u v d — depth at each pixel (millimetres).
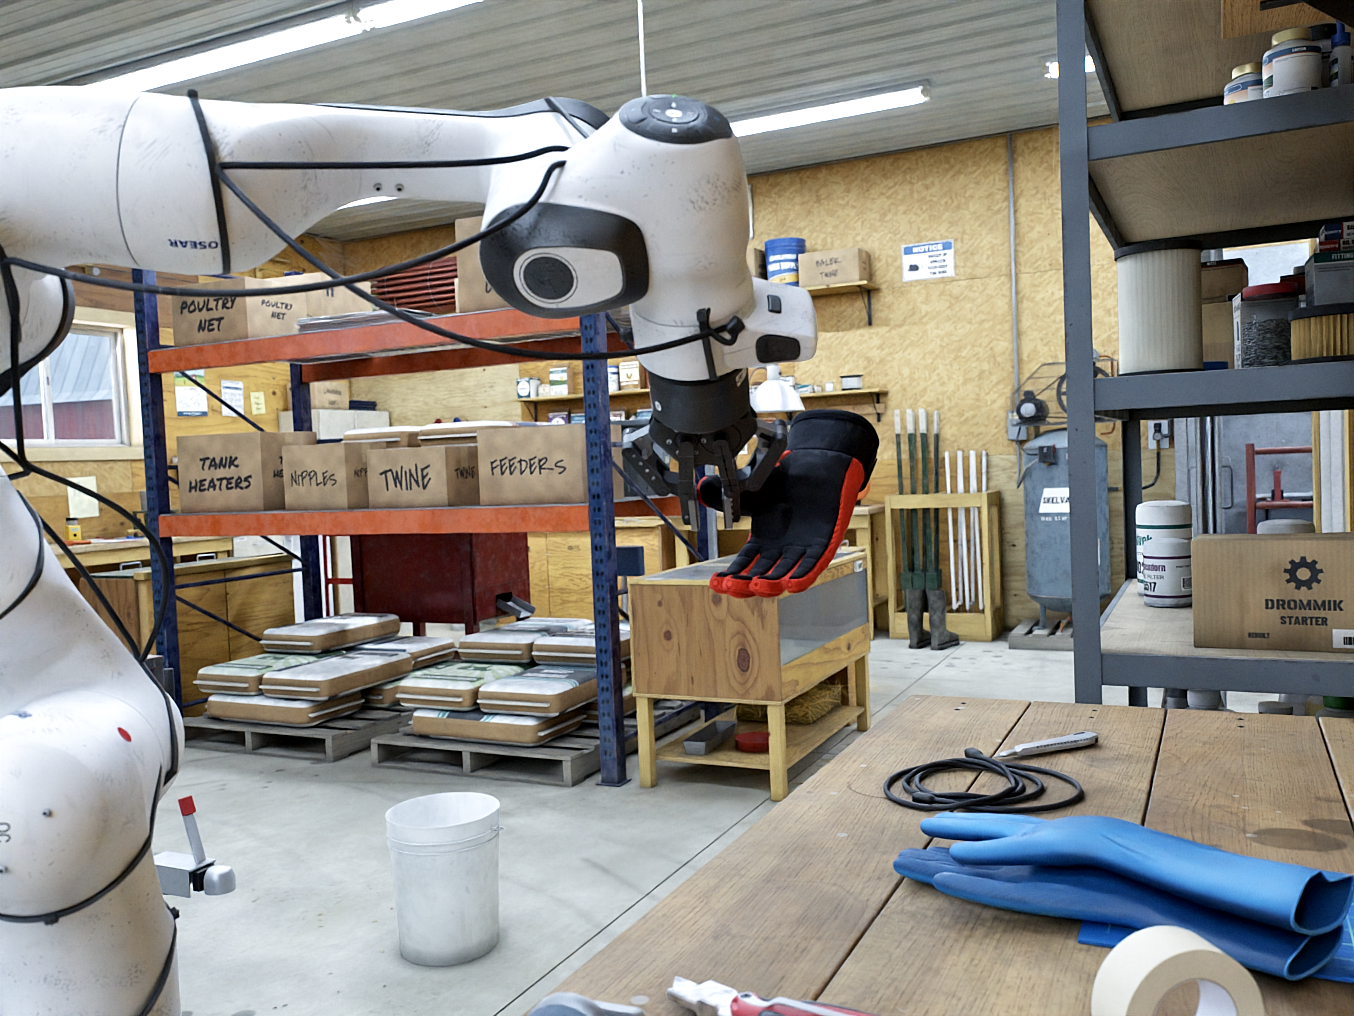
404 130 775
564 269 710
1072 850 818
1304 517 6402
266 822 4156
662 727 5152
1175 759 1232
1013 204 7567
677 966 779
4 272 657
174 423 8491
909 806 1099
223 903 3380
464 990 2745
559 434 4541
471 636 5252
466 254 4670
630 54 5842
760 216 8367
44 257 703
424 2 4862
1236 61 2060
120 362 8261
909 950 788
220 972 2908
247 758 5124
